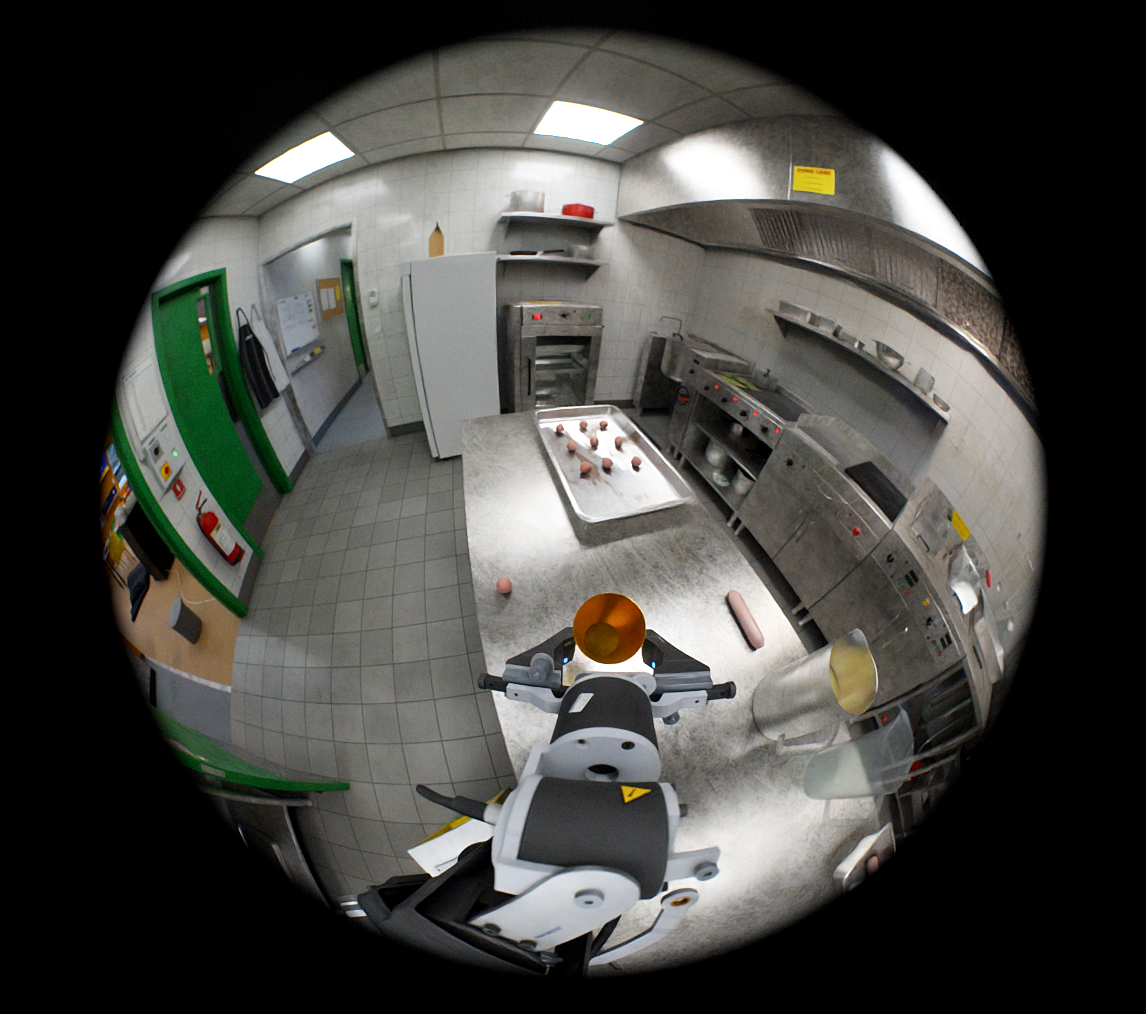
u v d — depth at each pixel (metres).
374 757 0.709
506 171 1.136
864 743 0.649
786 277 1.378
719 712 0.351
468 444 0.830
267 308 1.040
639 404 2.905
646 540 0.614
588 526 0.631
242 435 1.143
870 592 0.850
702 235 1.784
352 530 1.600
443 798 0.067
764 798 0.218
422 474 2.072
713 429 2.049
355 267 1.270
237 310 0.685
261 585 1.123
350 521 1.652
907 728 0.444
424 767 0.748
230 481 1.017
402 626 1.216
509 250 1.675
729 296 2.004
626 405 3.145
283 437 1.672
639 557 0.580
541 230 1.615
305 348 1.878
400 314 1.731
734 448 1.871
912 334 0.633
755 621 0.447
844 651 0.277
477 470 0.742
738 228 1.361
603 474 0.769
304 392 1.989
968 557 0.420
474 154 0.933
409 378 2.143
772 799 0.212
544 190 1.346
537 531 0.609
